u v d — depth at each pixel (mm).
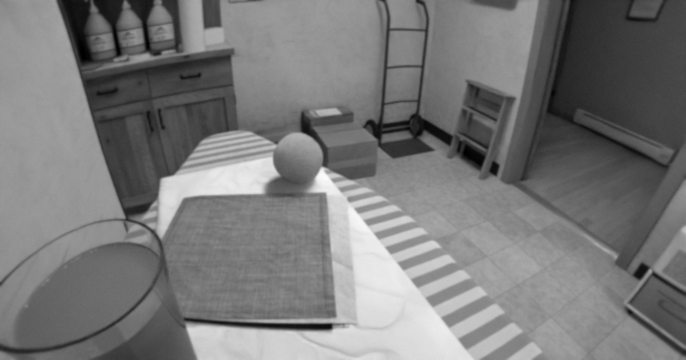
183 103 1607
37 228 341
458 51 2402
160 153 1673
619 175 2449
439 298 320
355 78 2541
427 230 1800
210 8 1832
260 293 309
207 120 1720
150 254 173
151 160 1675
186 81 1559
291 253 360
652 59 2605
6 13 346
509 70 2009
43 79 410
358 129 2302
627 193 2189
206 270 330
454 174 2343
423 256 372
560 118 3683
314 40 2252
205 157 566
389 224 422
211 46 1651
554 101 3807
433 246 387
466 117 2503
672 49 2447
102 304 138
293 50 2225
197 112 1673
